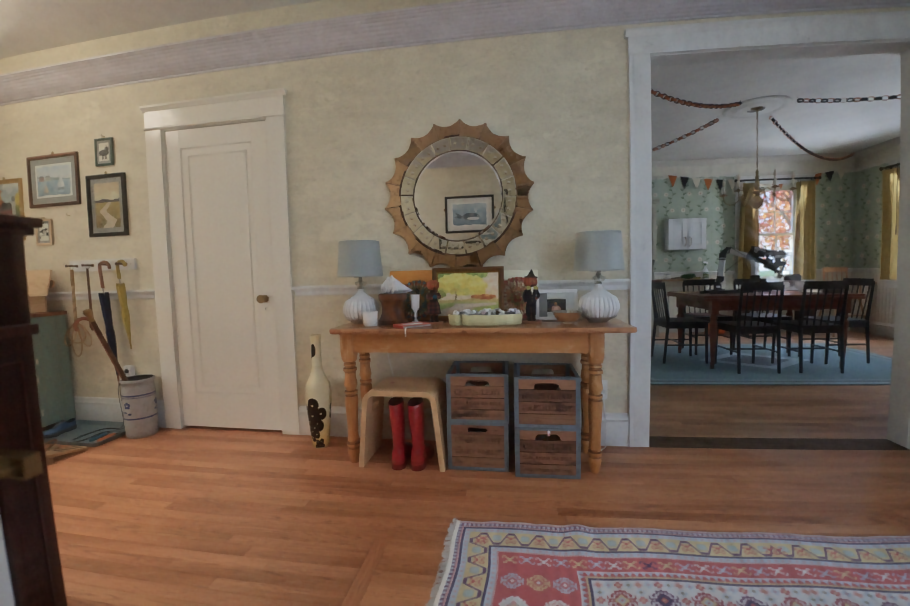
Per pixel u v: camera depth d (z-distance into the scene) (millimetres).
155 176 2655
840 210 6000
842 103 4057
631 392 2301
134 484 2002
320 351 2423
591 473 2034
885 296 5461
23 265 757
